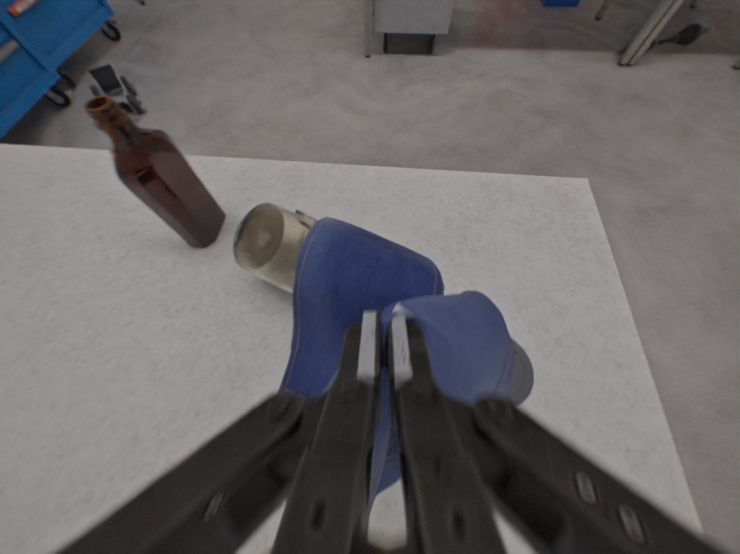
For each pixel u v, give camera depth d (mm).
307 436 69
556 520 63
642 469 227
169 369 270
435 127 1475
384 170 376
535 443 59
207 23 2011
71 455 240
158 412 253
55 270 320
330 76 1695
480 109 1530
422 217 341
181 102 1617
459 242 325
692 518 213
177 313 294
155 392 261
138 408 255
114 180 380
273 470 73
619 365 262
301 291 237
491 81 1638
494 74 1667
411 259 245
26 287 312
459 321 139
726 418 865
